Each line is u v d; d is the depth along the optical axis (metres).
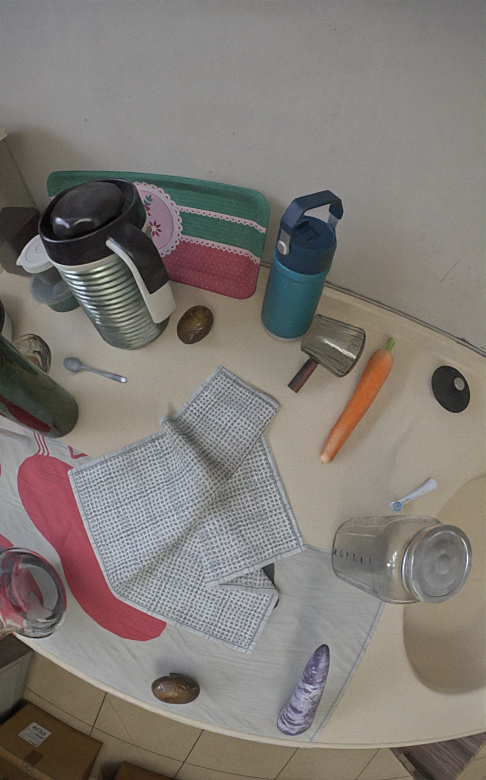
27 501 0.374
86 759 0.601
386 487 0.391
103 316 0.369
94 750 0.684
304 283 0.334
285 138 0.267
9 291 0.503
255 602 0.338
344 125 0.228
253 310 0.483
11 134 0.309
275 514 0.378
